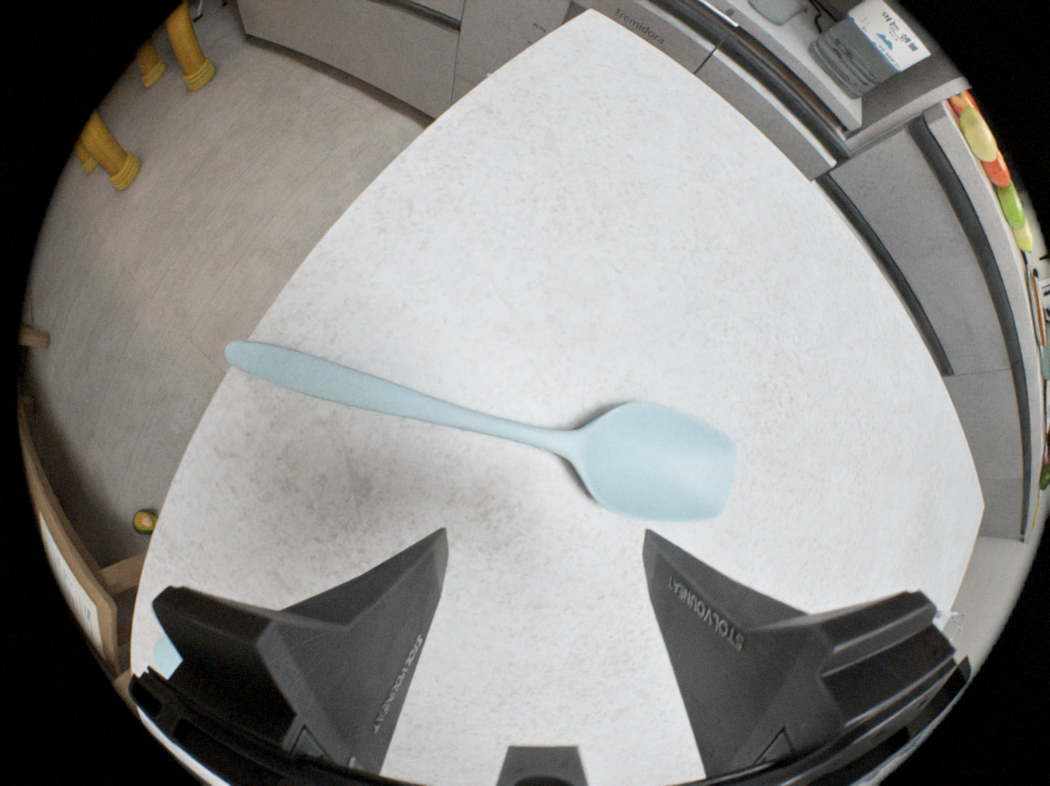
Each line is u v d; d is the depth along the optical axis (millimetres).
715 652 67
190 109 741
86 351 635
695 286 250
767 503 254
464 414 193
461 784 186
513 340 219
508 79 231
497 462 212
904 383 315
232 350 174
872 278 311
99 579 329
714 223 259
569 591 216
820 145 408
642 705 221
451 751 188
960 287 381
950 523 351
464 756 190
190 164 751
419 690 189
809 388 271
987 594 565
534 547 213
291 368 176
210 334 764
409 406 187
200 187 762
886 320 312
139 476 678
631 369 234
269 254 813
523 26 486
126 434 674
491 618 204
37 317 518
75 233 599
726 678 62
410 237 209
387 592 77
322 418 192
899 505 304
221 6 732
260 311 802
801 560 261
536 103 234
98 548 592
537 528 214
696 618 77
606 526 224
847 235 305
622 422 216
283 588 177
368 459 196
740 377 254
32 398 493
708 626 72
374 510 194
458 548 203
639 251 242
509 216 223
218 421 176
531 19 466
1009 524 558
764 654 52
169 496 163
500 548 209
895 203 383
